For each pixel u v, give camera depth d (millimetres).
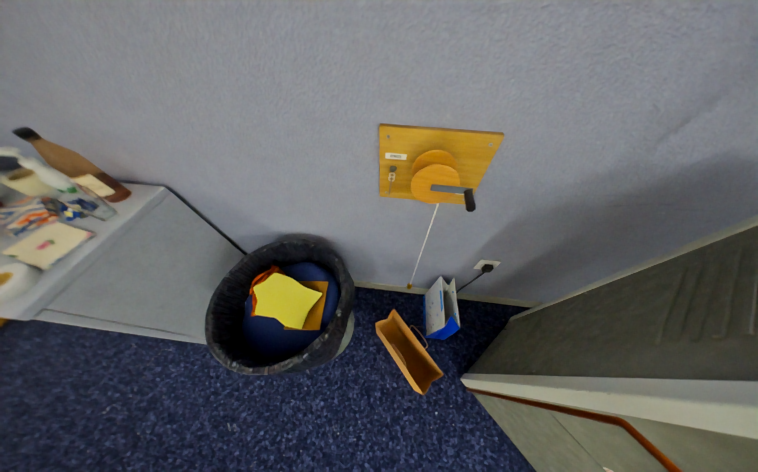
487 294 1122
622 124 367
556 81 328
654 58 293
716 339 275
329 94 383
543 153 428
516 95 350
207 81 389
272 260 763
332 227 754
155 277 641
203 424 864
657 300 411
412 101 376
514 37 292
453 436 856
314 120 428
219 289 623
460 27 290
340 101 391
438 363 1010
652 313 394
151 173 626
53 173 565
